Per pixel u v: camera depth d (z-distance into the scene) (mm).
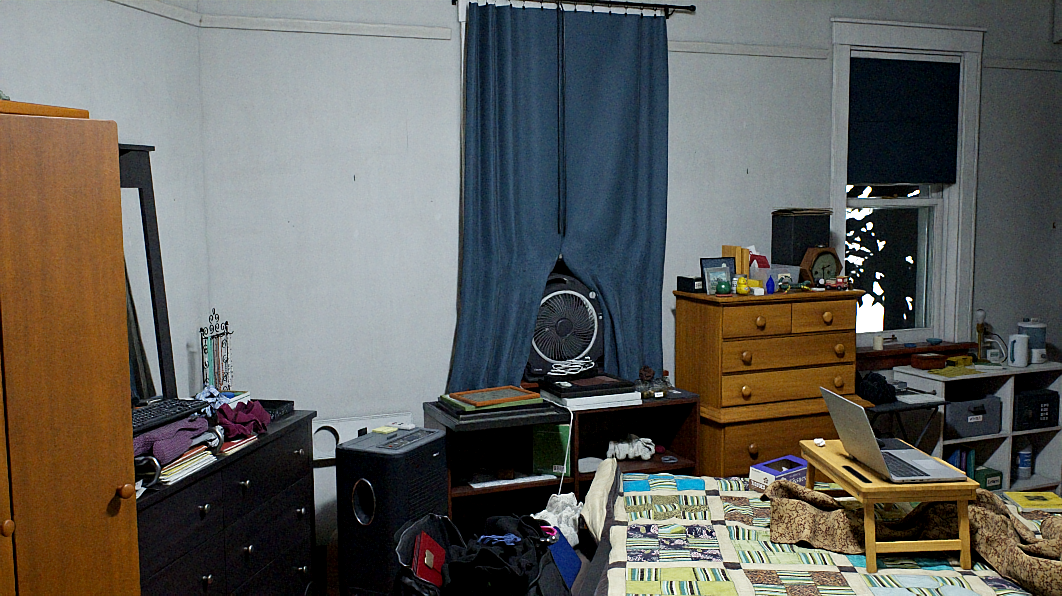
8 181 2218
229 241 4267
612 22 4765
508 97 4579
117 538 2492
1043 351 5714
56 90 3300
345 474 3950
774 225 5082
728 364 4620
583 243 4813
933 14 5579
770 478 3706
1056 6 5865
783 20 5212
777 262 5072
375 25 4391
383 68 4448
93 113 3489
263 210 4309
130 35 3691
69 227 2344
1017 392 5668
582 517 3585
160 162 3891
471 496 4649
